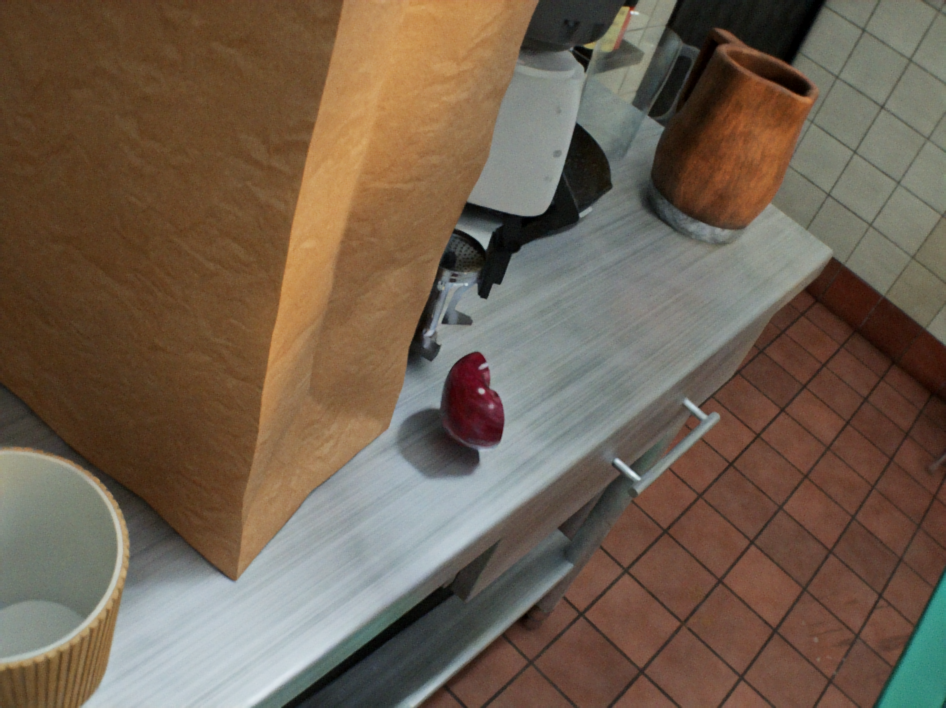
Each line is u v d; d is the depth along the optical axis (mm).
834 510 1946
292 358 368
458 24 334
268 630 443
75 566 388
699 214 823
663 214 852
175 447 425
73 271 377
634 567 1666
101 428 451
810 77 2323
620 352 689
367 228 387
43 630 399
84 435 465
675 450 781
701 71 857
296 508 495
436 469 553
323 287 358
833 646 1662
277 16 245
